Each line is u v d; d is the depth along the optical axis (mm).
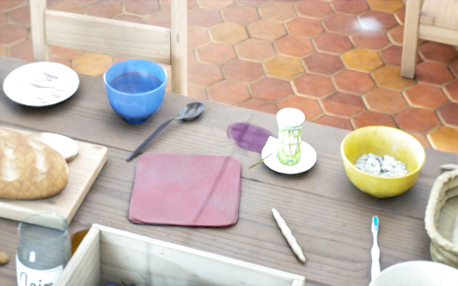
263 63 4280
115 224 2014
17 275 1897
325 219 2038
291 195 2096
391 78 4205
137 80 2340
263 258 1945
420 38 4465
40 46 2490
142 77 2338
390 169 2112
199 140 2242
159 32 2410
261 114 2325
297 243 1980
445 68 4275
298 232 2006
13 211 2007
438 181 2040
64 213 1992
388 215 2052
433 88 4154
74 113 2314
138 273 1804
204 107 2343
